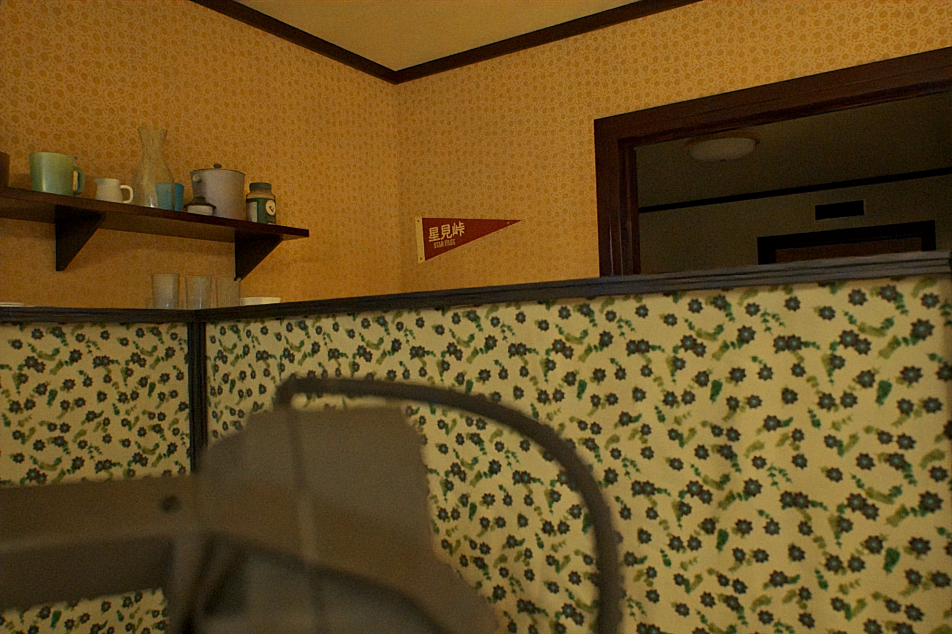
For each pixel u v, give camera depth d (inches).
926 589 25.85
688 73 86.58
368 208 104.49
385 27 94.31
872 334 26.97
